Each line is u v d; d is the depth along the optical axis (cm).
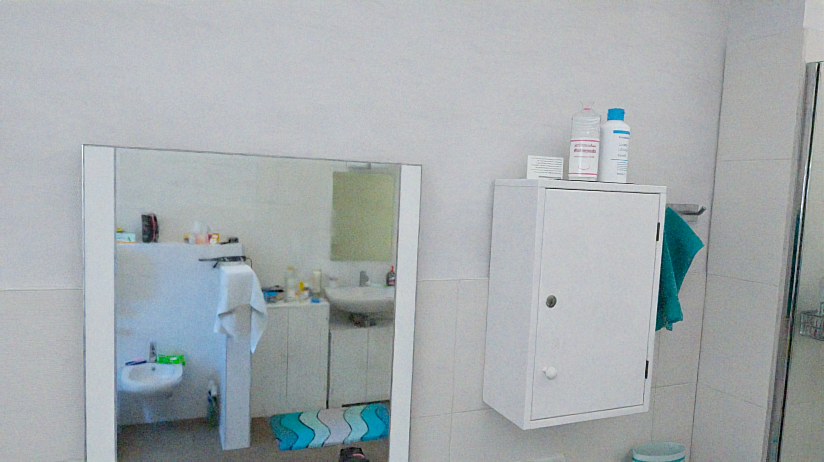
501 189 122.0
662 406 151.4
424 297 121.0
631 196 118.7
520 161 128.1
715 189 150.6
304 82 108.0
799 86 130.6
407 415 118.8
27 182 92.4
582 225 114.5
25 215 92.7
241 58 103.2
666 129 143.8
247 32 103.2
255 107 105.0
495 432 131.4
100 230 93.6
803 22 130.6
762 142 138.6
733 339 145.5
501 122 125.3
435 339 123.0
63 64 92.7
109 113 96.0
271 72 105.5
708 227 152.9
